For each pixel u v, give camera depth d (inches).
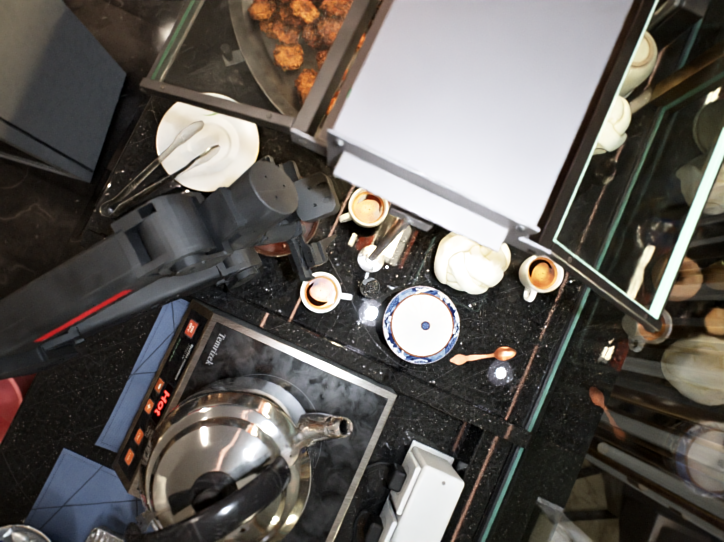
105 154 66.30
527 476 30.34
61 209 65.48
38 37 48.77
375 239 30.62
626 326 31.35
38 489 30.62
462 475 30.35
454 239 27.90
